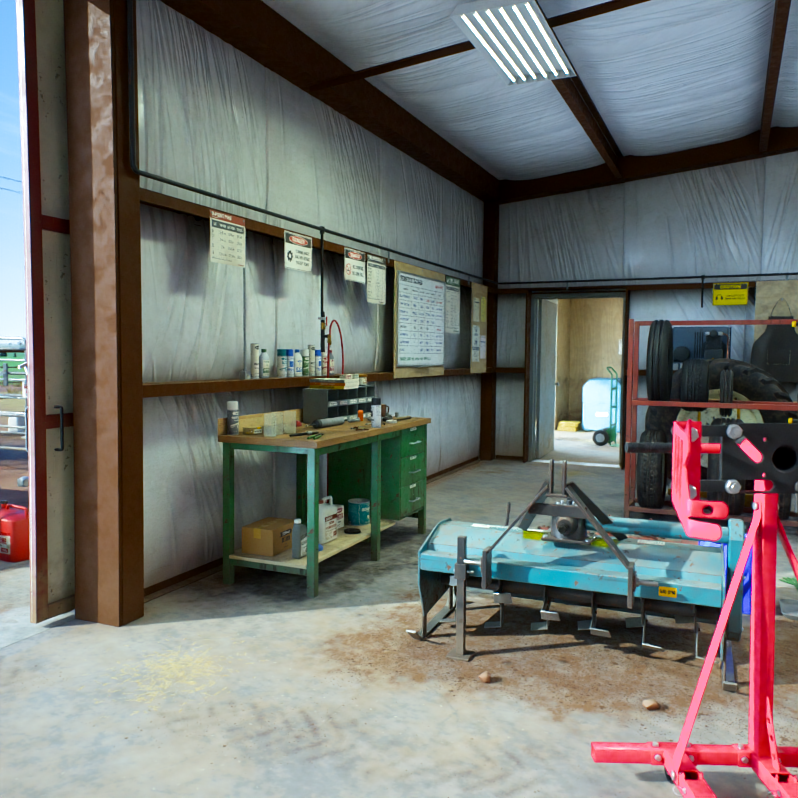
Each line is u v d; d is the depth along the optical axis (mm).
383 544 5504
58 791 2432
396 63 5258
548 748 2702
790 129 8305
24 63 3666
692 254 8942
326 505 4832
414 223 7671
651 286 8945
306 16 4993
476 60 5773
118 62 3720
